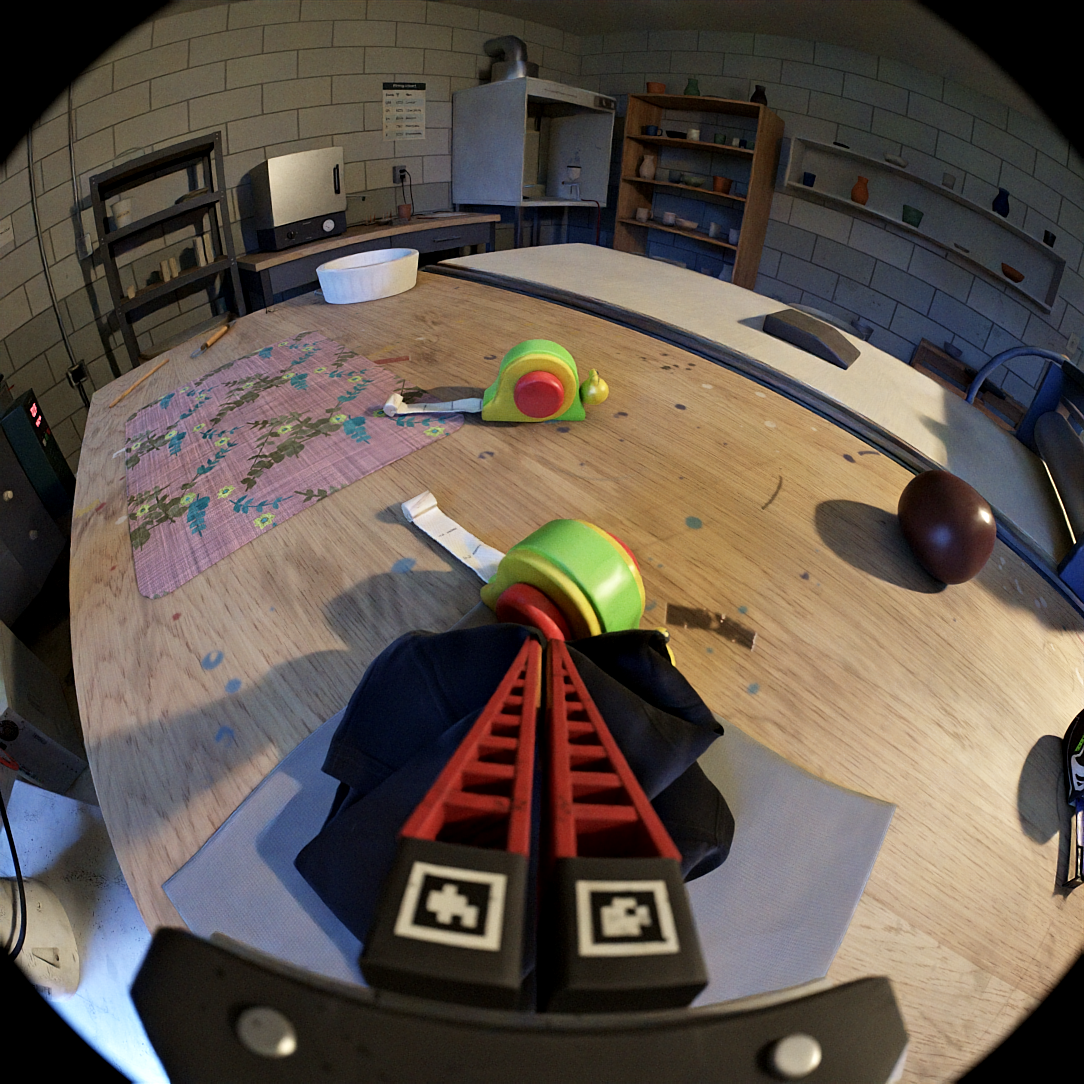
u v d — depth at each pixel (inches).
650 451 14.21
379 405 15.48
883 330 79.94
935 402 22.75
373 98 60.84
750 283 95.75
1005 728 7.31
